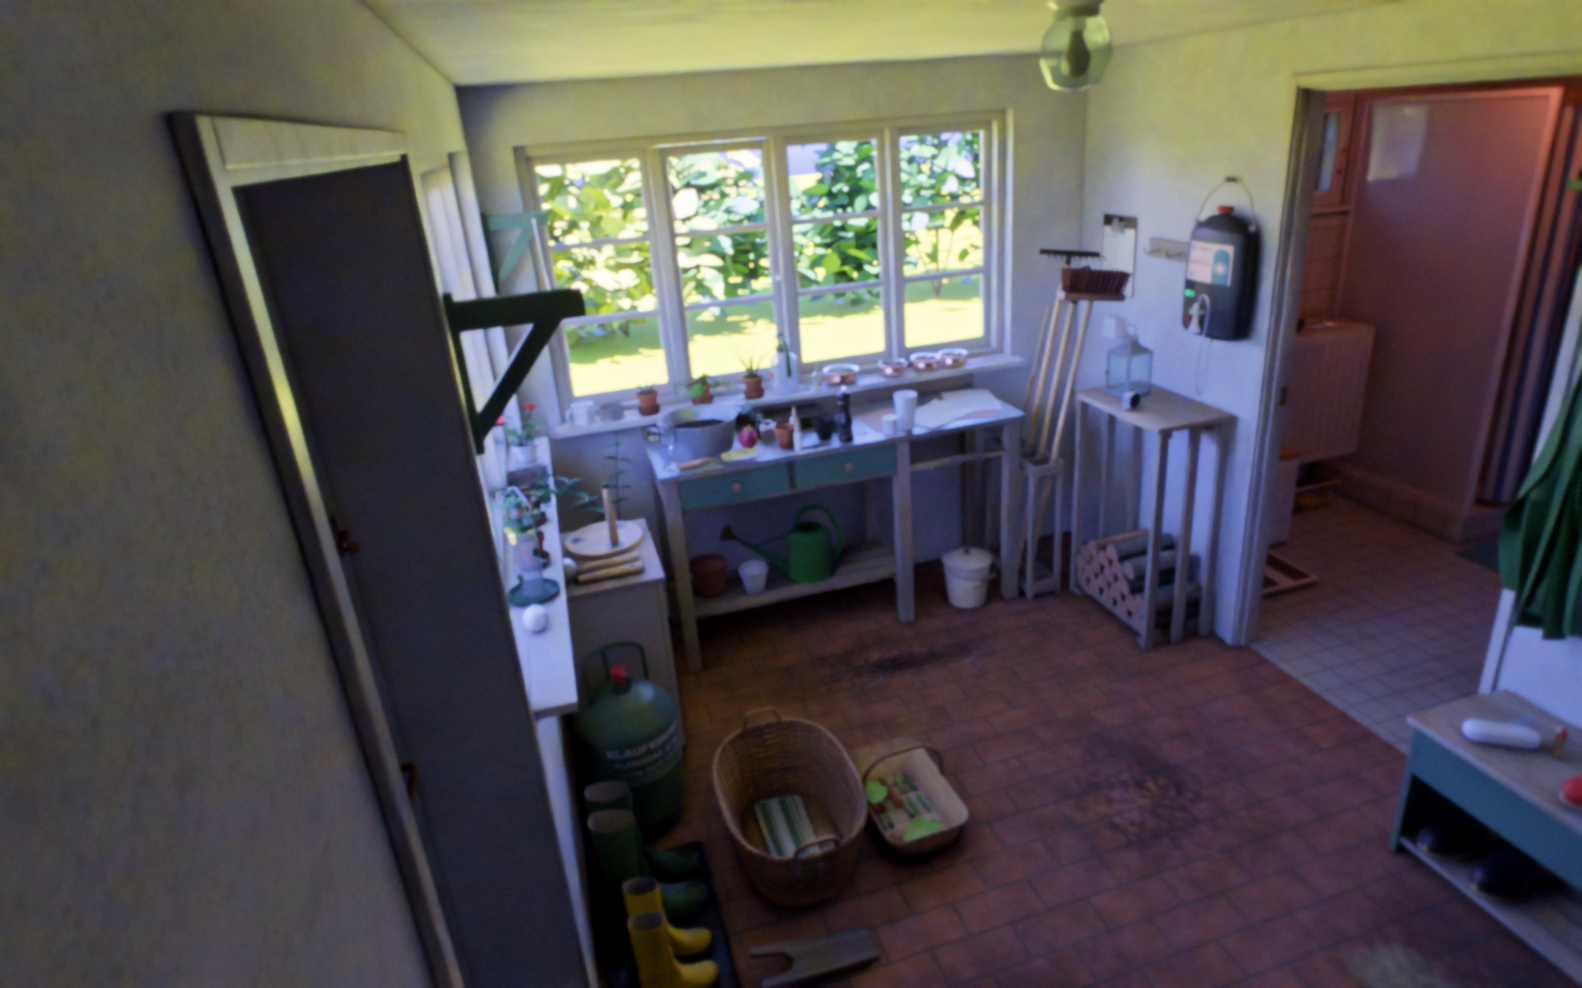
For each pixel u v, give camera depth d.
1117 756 2.939
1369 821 2.609
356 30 1.103
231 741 0.392
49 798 0.262
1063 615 3.765
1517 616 2.231
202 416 0.423
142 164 0.406
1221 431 3.243
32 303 0.299
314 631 0.532
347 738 0.559
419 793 1.639
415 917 0.639
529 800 1.714
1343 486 4.641
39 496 0.284
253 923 0.382
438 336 1.392
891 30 2.165
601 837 2.299
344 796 0.533
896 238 3.781
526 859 1.756
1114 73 3.569
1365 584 3.830
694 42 2.092
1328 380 4.257
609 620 2.796
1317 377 4.230
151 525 0.354
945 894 2.470
